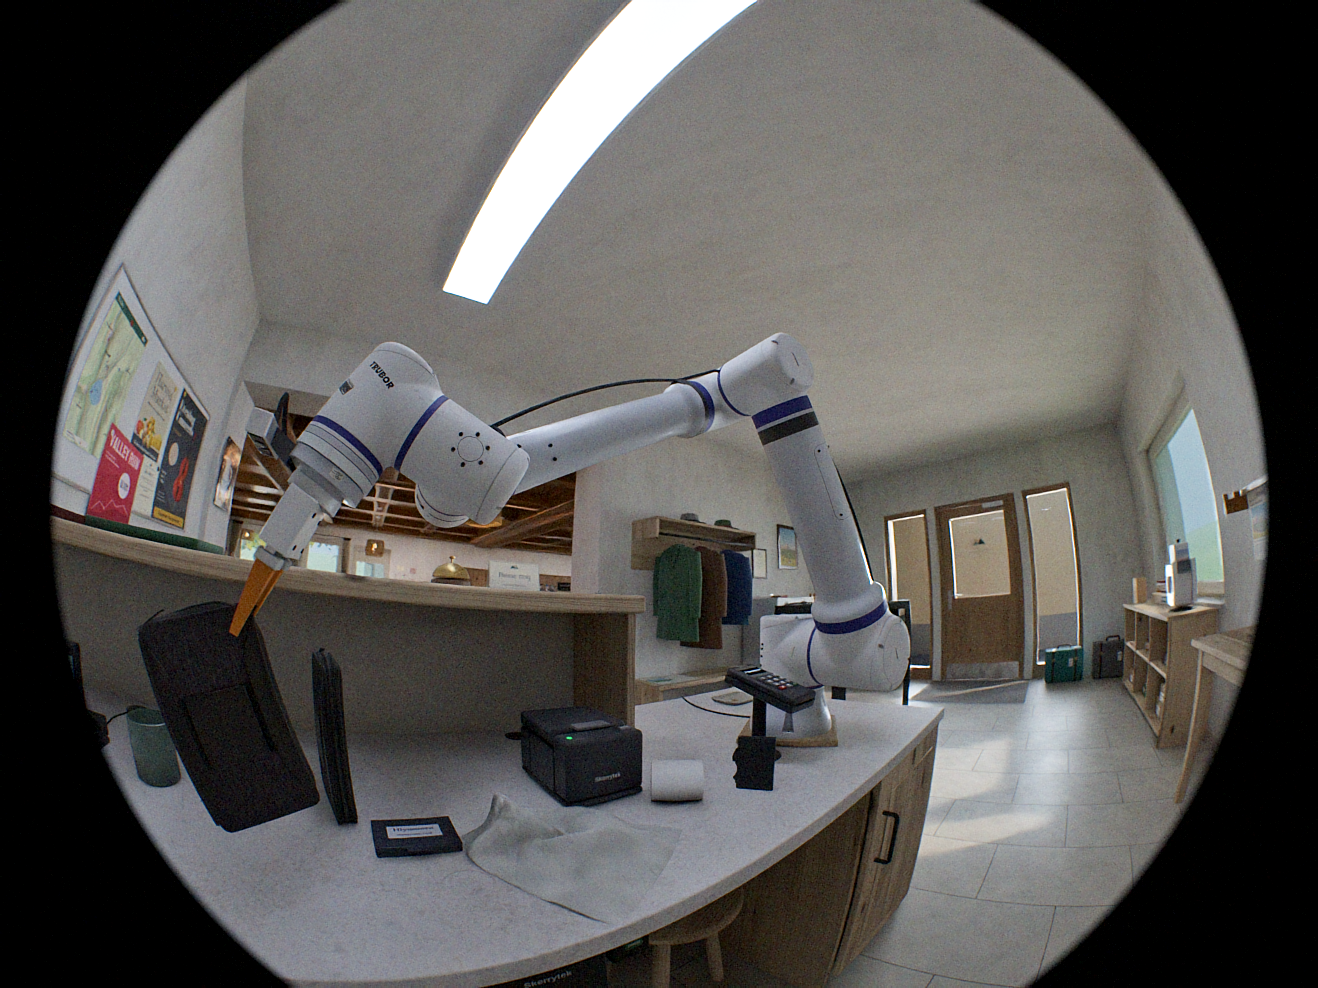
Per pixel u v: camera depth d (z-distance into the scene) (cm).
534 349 259.0
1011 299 167.6
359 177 107.9
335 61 51.5
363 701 70.0
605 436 65.6
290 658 61.6
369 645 73.8
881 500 506.8
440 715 80.3
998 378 251.3
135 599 38.0
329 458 31.5
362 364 35.9
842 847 63.0
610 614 93.5
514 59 75.2
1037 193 95.6
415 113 87.2
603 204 147.3
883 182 120.9
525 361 272.9
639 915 28.4
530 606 73.9
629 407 70.1
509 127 103.7
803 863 68.2
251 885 15.1
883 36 57.4
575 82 85.9
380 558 994.4
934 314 198.7
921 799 79.0
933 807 138.5
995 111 68.6
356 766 51.7
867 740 77.9
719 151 119.3
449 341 241.1
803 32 64.1
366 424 34.3
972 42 45.3
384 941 17.2
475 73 77.5
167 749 22.3
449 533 1047.9
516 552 1250.6
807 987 52.2
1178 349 93.1
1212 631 78.1
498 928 23.7
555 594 77.6
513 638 95.5
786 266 181.6
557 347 258.1
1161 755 81.0
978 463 406.4
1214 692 66.1
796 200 139.8
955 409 312.1
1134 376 176.7
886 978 48.6
